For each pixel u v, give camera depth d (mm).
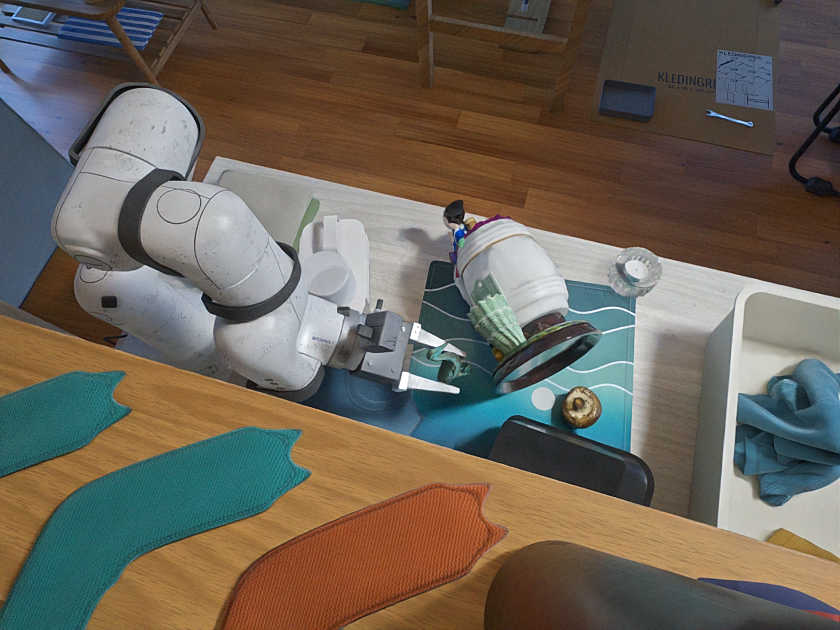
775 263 1709
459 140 1952
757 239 1745
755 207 1792
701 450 709
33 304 1766
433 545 302
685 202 1811
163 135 438
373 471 325
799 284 1678
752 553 299
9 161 1451
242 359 490
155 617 299
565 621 160
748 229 1761
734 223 1771
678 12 2150
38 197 1567
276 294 480
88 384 347
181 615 299
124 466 332
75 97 2116
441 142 1952
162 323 653
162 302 638
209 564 308
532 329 673
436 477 322
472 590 297
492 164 1905
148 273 603
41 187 1569
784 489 689
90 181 404
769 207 1789
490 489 315
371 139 1971
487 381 788
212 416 342
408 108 2021
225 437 330
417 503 310
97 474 331
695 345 797
